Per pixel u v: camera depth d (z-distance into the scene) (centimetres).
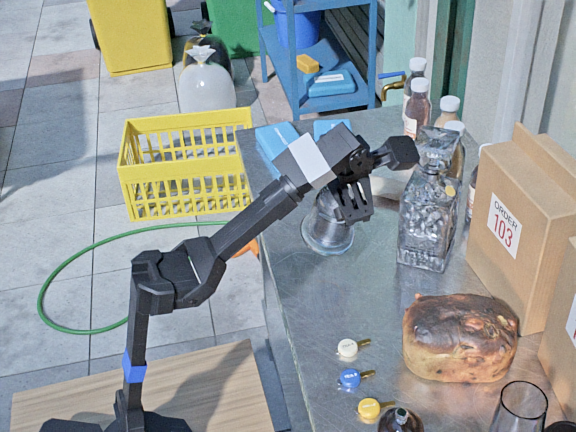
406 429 83.2
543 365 104.7
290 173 92.2
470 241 121.3
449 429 97.7
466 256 124.3
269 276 189.9
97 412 126.9
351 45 338.6
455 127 130.6
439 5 175.4
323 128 158.7
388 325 113.9
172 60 370.0
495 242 112.0
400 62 237.0
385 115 167.6
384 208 138.7
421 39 213.1
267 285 191.8
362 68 325.6
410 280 122.0
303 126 165.6
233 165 254.4
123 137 266.4
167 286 90.5
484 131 196.5
